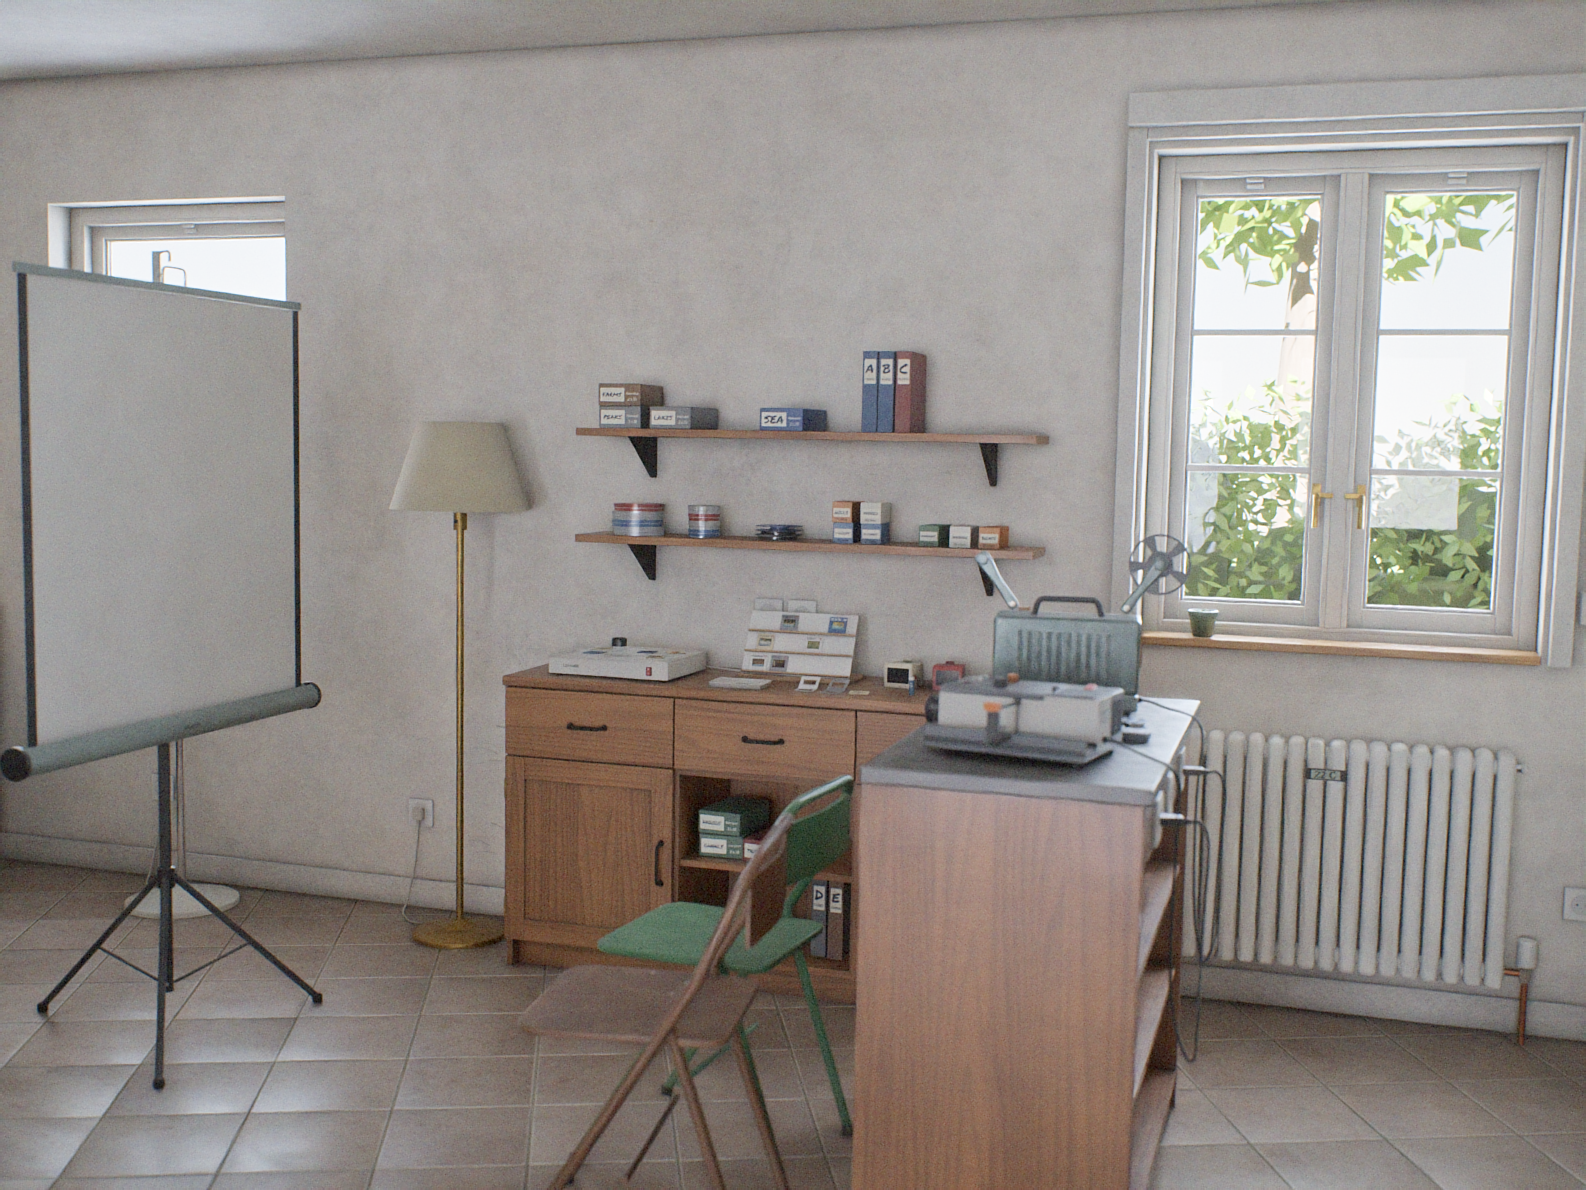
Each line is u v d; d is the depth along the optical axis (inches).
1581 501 161.27
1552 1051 163.78
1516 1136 143.10
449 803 204.55
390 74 198.78
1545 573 164.86
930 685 179.88
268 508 170.42
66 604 143.59
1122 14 172.33
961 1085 113.33
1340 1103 149.71
